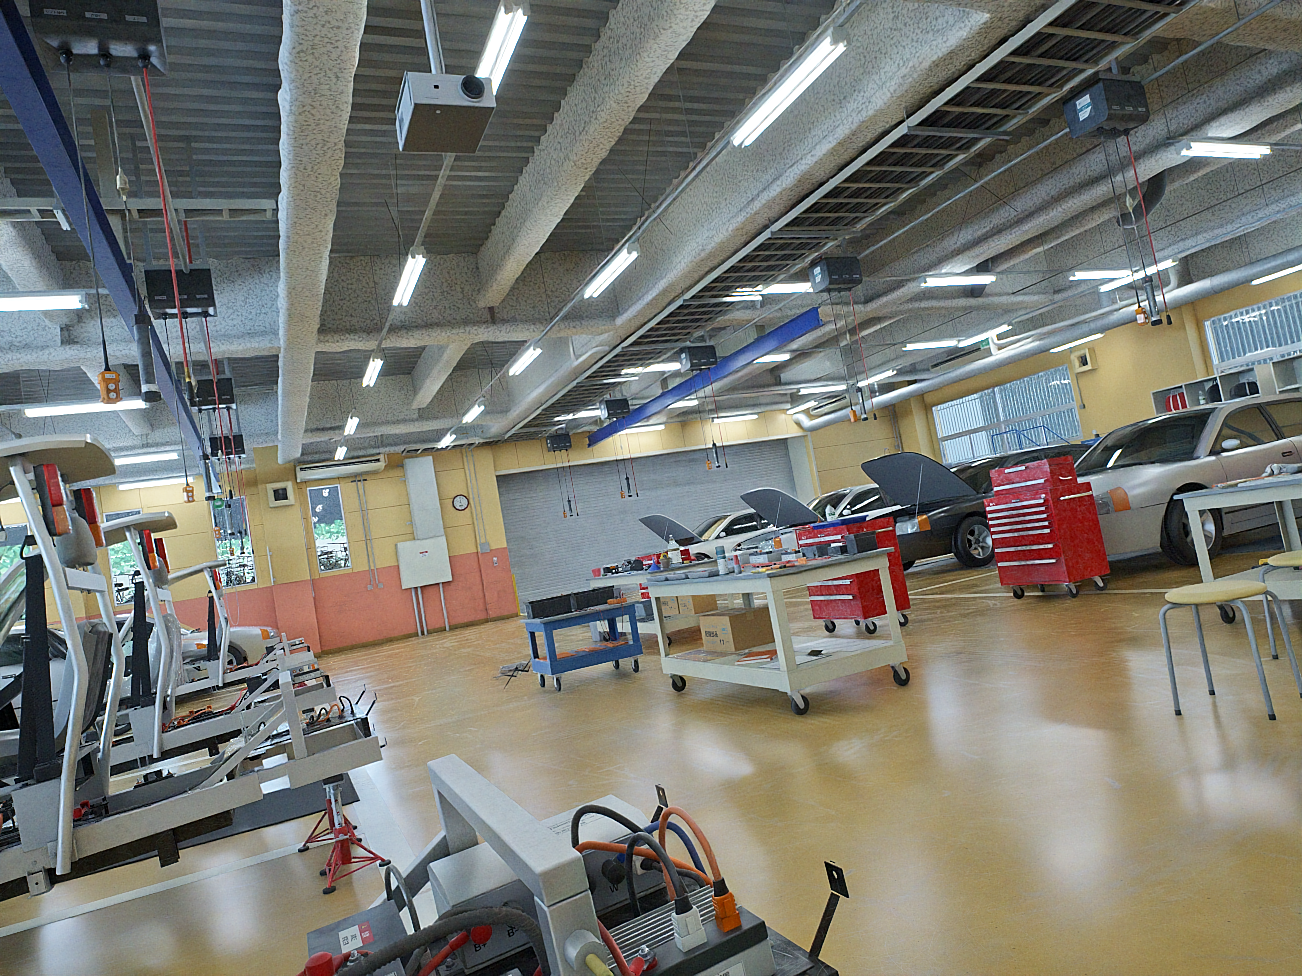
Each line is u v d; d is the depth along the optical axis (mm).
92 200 5187
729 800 3134
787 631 4272
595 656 6618
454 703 6903
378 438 17510
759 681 4490
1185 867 2016
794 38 6982
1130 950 1714
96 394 13390
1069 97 6356
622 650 6712
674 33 5488
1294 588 4275
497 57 4596
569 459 19290
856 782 3080
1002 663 4680
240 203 6431
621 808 1148
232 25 5647
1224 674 3650
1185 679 3681
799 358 17685
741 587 4533
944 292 13434
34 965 2715
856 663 4401
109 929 2930
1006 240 10164
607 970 646
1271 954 1618
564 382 13755
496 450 18647
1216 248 15456
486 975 973
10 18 3600
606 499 20656
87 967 2618
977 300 13491
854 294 12707
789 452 22798
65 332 8632
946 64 5765
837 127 6641
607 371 12969
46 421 13289
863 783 3055
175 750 4955
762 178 7828
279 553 16373
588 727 4950
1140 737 3018
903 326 17708
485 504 18264
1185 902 1859
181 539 16017
